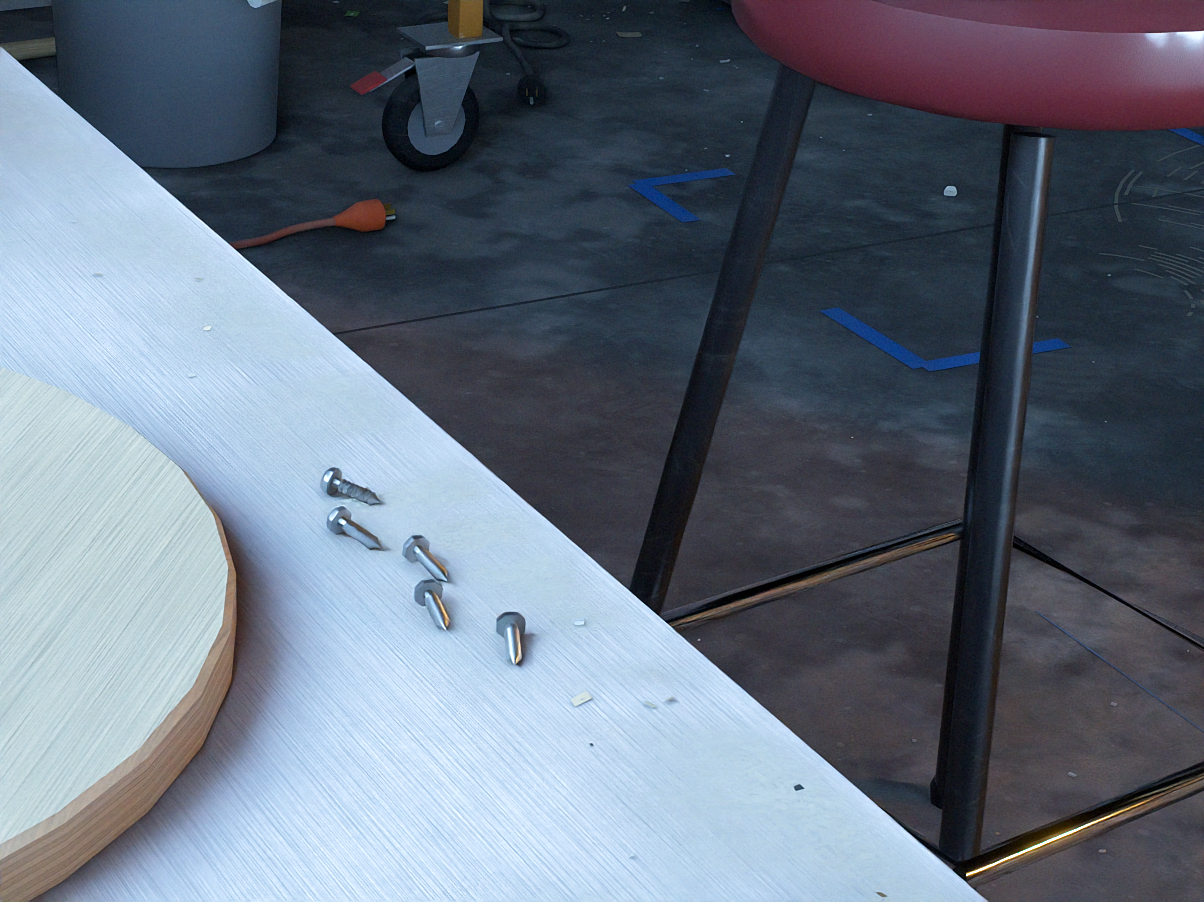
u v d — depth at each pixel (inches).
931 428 115.74
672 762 27.57
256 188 137.49
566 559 31.28
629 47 160.19
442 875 25.67
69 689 26.93
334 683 28.66
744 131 148.00
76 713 26.54
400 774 27.17
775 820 26.71
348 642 29.42
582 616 30.11
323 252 130.36
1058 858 87.65
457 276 128.40
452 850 26.04
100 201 40.57
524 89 149.87
